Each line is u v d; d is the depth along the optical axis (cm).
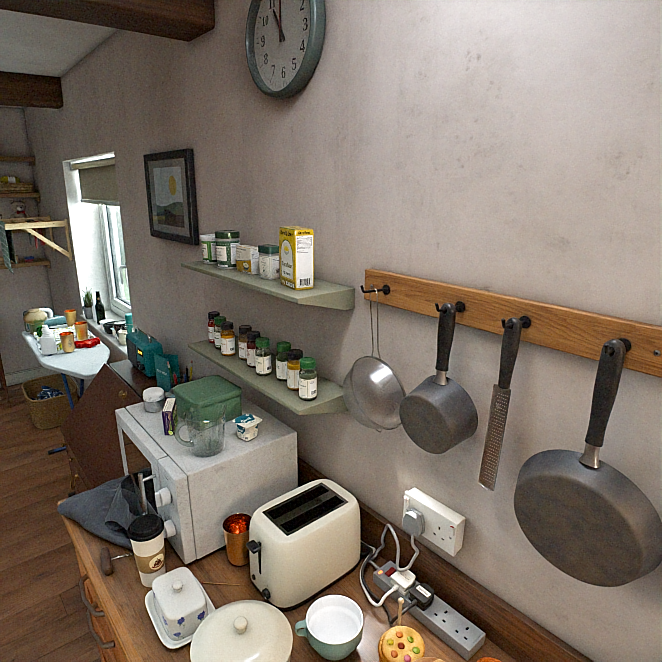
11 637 189.3
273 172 128.6
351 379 113.5
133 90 195.0
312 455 140.2
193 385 137.7
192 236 169.9
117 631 98.4
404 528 105.5
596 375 66.2
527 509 77.5
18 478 297.3
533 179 74.7
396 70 91.0
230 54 134.2
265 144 129.1
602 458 74.3
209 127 151.1
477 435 92.6
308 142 115.1
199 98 152.7
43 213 401.3
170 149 176.9
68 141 292.9
